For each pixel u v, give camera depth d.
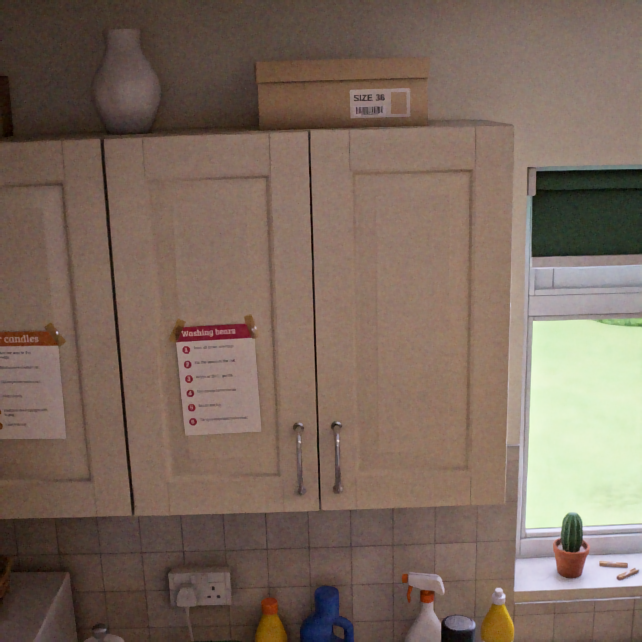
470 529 2.160
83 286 1.685
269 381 1.743
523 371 2.248
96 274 1.680
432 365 1.733
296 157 1.632
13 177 1.634
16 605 2.001
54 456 1.769
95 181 1.638
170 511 1.800
